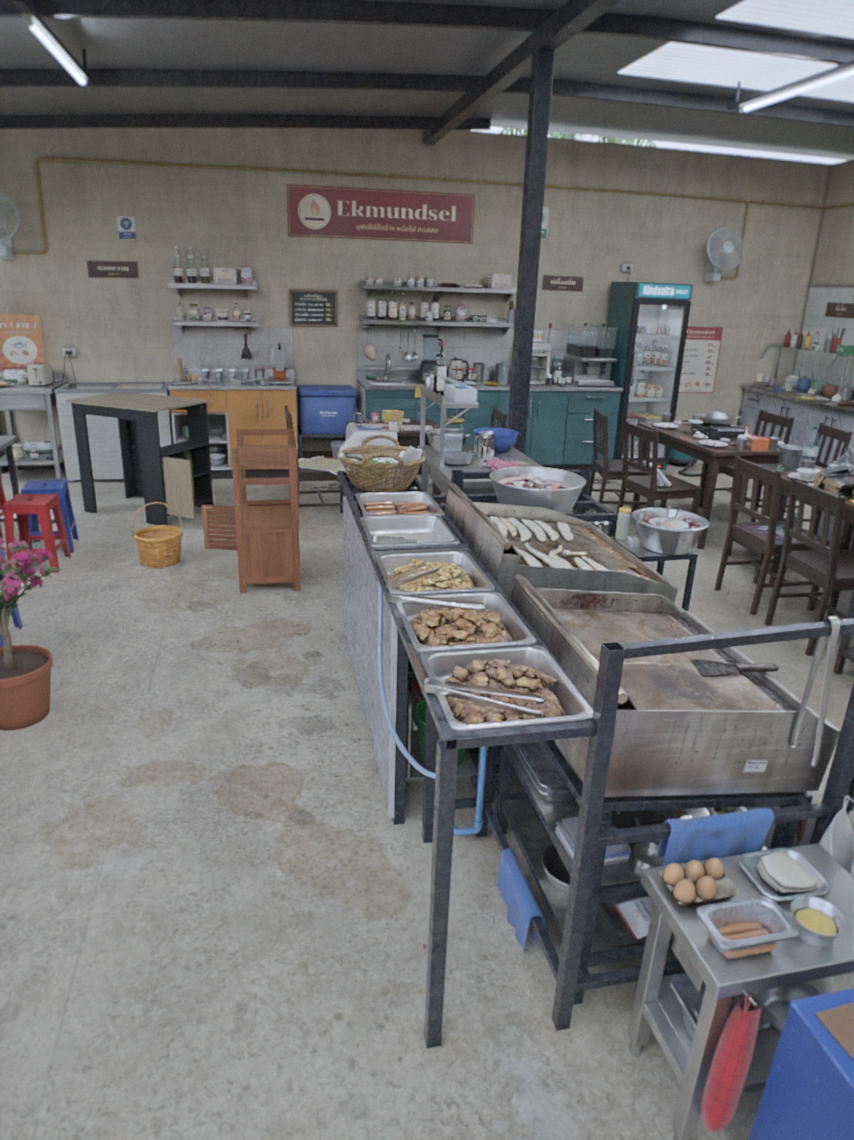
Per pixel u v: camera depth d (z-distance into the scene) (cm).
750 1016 143.5
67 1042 183.5
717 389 847.3
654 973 174.6
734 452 535.5
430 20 398.0
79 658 372.3
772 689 204.9
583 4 347.2
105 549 522.3
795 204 788.4
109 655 376.4
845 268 771.8
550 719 161.7
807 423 753.7
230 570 492.0
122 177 659.9
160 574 481.5
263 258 706.7
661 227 770.9
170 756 298.5
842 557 415.8
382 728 271.5
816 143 736.3
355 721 327.3
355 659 353.3
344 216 707.7
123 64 489.3
